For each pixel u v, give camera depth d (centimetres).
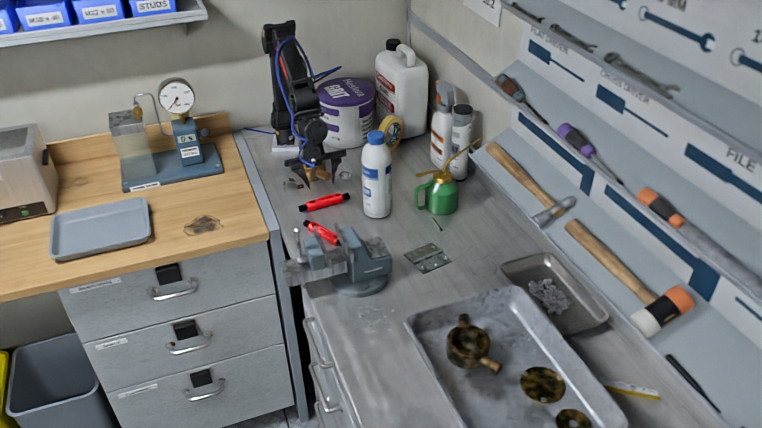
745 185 95.8
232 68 199.9
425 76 194.2
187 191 184.0
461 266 155.1
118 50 184.5
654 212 104.8
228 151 201.9
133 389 187.7
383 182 164.1
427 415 120.8
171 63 192.2
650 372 128.0
